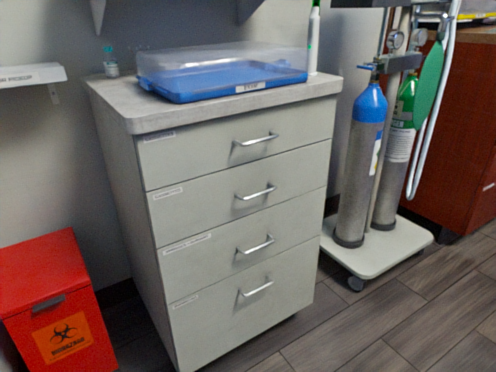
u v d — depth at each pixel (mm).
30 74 736
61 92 916
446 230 1531
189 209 711
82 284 833
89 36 898
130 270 1277
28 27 822
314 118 801
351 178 1238
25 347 818
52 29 849
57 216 1046
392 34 1033
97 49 921
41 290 805
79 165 1020
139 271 1040
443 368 1044
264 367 1061
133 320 1232
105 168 1067
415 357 1078
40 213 1014
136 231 865
